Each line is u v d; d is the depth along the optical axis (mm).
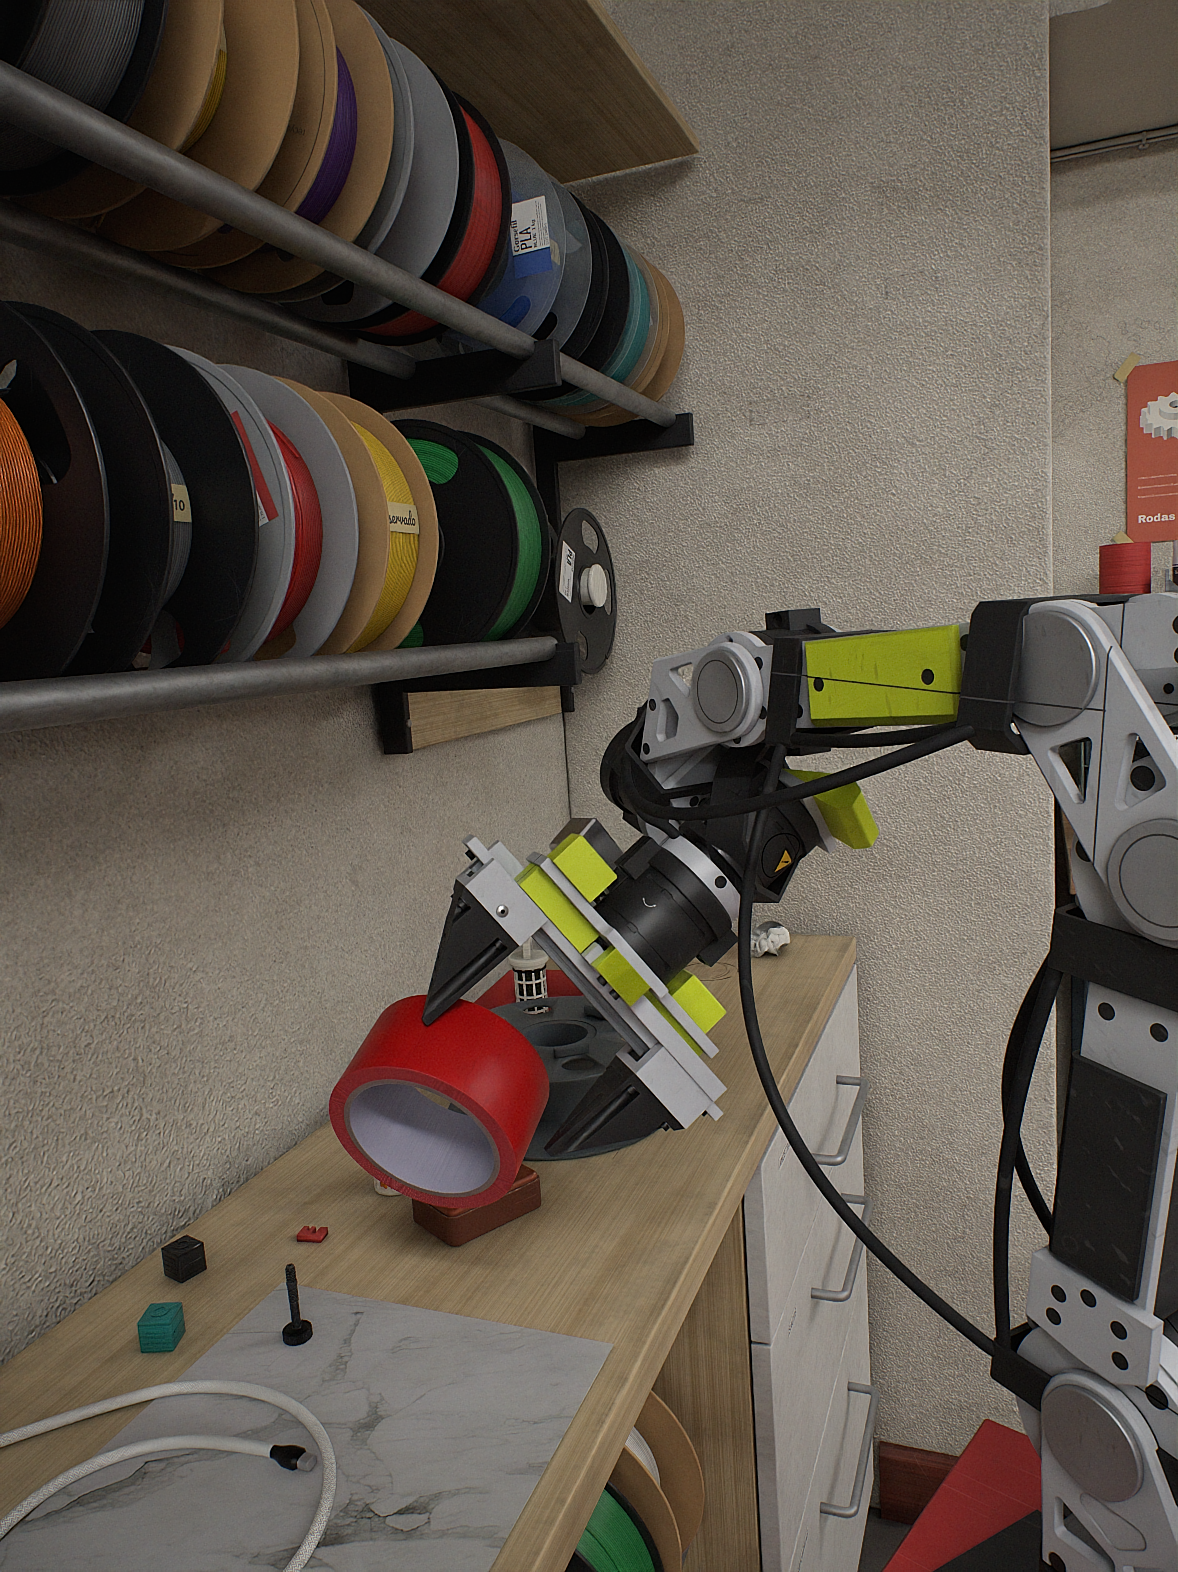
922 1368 1503
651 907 576
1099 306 1908
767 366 1370
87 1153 762
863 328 1323
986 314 1273
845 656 485
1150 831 373
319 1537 514
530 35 1037
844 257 1318
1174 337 1875
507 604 908
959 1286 1466
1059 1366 446
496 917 561
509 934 563
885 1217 1488
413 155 800
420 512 758
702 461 1417
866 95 1282
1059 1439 438
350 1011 1058
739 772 590
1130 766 385
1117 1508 423
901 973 1428
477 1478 549
